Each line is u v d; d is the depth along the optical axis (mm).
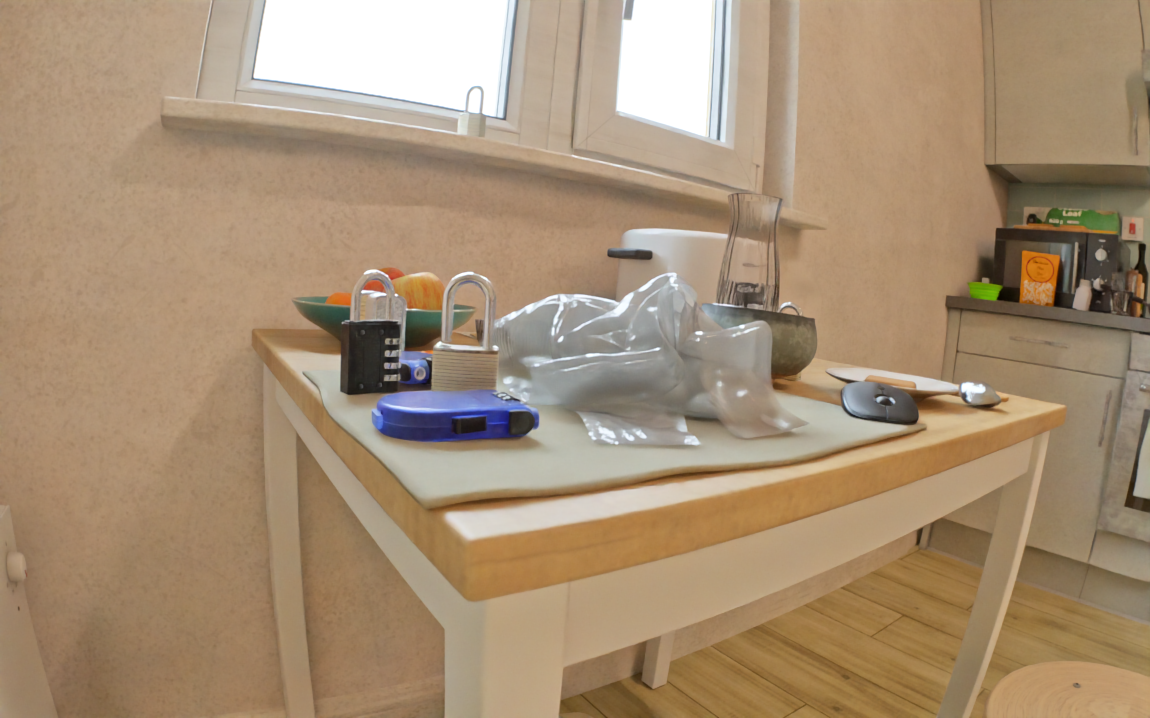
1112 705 463
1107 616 1437
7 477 616
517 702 243
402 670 990
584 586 268
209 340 761
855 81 1472
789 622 1542
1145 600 1365
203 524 782
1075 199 1958
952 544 1963
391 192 875
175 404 745
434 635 1017
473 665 238
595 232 1083
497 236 981
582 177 1002
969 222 1980
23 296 609
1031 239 1819
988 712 494
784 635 1475
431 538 230
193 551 777
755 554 335
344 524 904
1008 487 675
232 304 772
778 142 1397
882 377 624
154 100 667
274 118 695
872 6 1494
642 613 291
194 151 711
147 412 723
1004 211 2197
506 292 1005
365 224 861
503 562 211
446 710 265
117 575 714
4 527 482
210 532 789
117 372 694
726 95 1334
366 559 931
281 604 778
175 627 767
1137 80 1484
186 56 679
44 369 636
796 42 1331
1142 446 1314
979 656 684
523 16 1042
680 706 1179
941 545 1999
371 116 923
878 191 1586
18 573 476
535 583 220
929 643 1404
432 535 229
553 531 222
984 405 583
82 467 678
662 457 312
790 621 1548
